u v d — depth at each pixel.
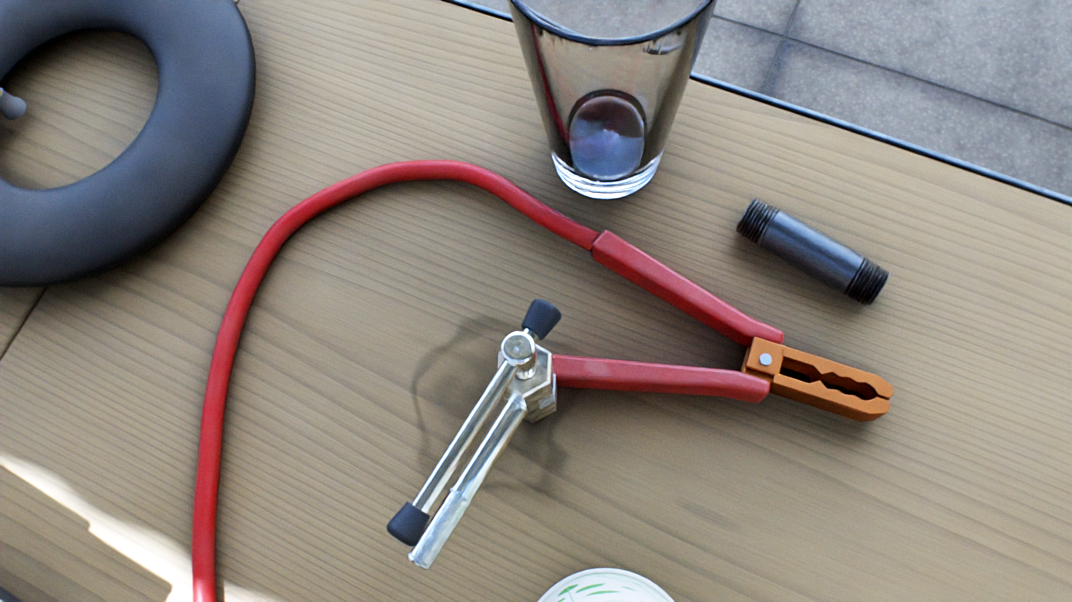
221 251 0.433
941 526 0.352
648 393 0.386
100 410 0.407
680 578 0.355
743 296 0.399
